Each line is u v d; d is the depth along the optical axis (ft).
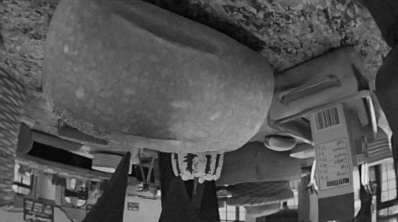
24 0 0.513
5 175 0.845
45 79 0.449
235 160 2.394
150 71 0.519
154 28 0.528
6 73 0.921
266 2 0.631
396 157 13.283
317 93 0.831
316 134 0.978
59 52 0.408
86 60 0.435
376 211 13.157
